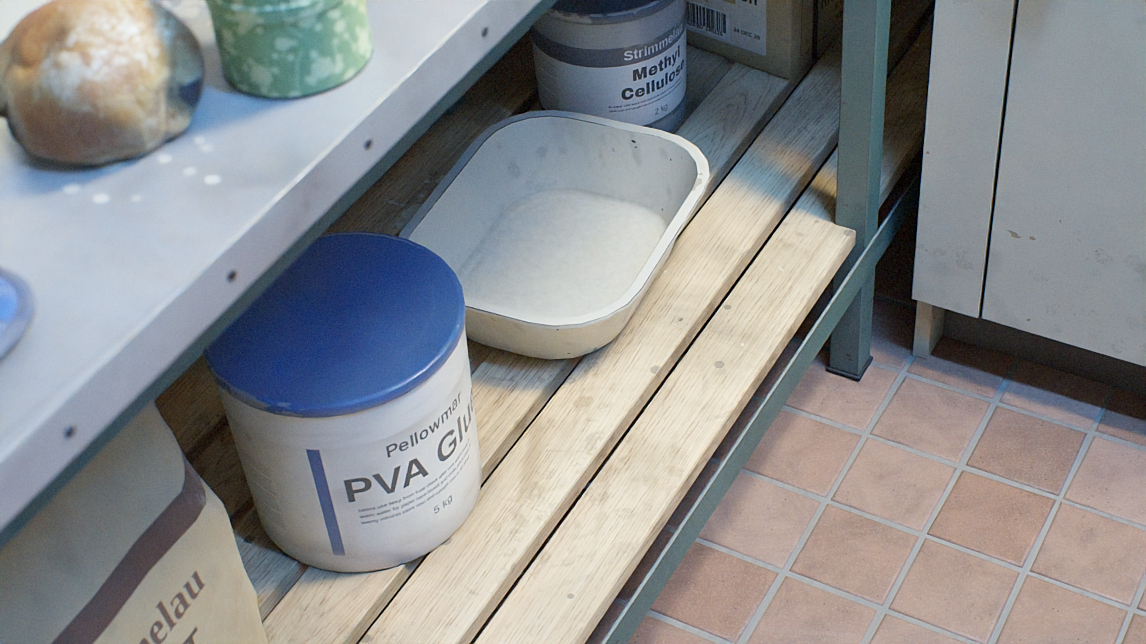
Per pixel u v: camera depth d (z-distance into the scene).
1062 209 1.712
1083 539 1.753
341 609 1.488
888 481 1.830
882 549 1.763
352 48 0.872
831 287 2.062
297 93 0.869
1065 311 1.789
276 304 1.469
